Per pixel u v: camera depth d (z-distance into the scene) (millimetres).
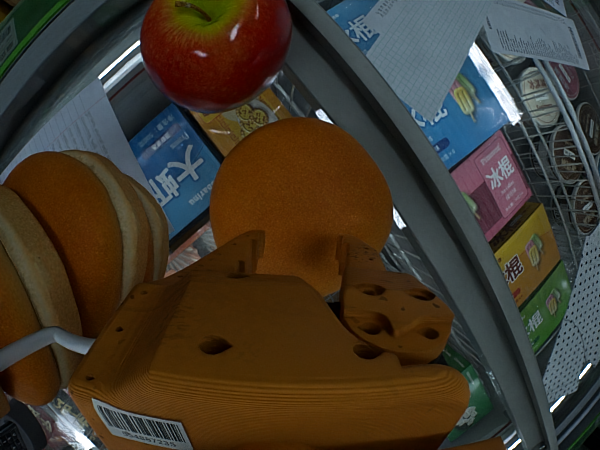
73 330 94
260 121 373
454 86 304
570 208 391
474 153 360
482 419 418
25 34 153
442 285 205
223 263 90
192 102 130
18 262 74
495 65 404
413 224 193
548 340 416
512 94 401
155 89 335
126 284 125
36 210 97
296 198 144
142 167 361
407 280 62
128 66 244
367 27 333
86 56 202
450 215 189
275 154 144
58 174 101
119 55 228
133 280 128
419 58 208
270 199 144
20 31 154
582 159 289
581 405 279
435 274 205
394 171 189
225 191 148
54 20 155
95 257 106
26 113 200
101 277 108
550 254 389
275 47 123
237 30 107
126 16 202
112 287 113
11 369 67
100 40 202
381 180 155
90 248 104
